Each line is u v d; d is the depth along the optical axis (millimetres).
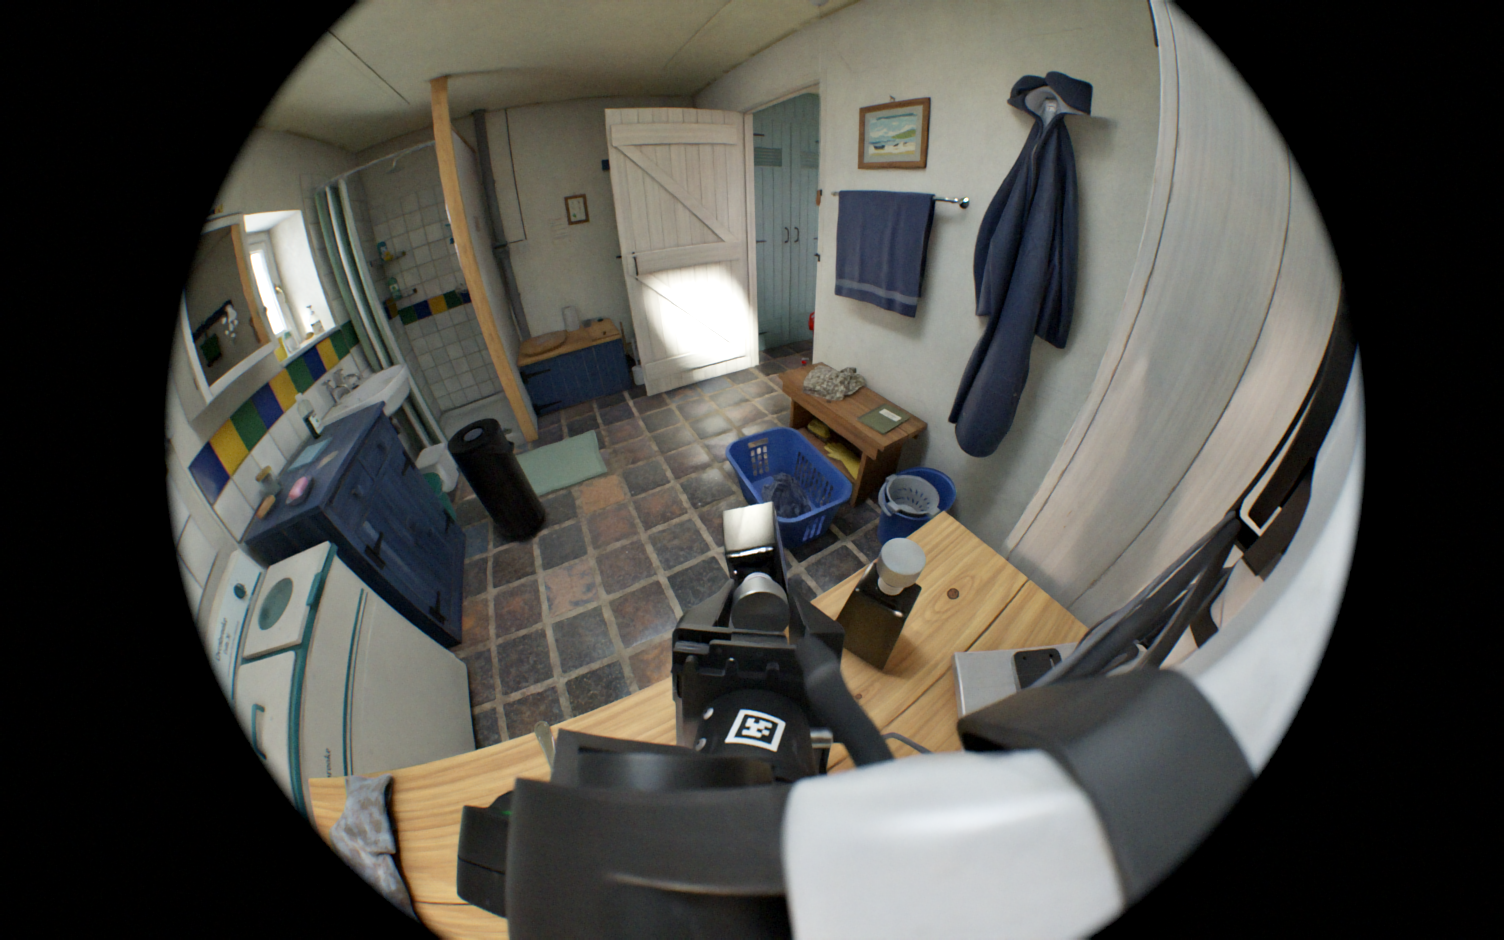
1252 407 164
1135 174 512
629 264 2013
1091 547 372
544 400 2373
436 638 953
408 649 670
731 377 2837
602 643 1129
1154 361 255
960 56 717
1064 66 494
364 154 1110
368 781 150
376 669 503
